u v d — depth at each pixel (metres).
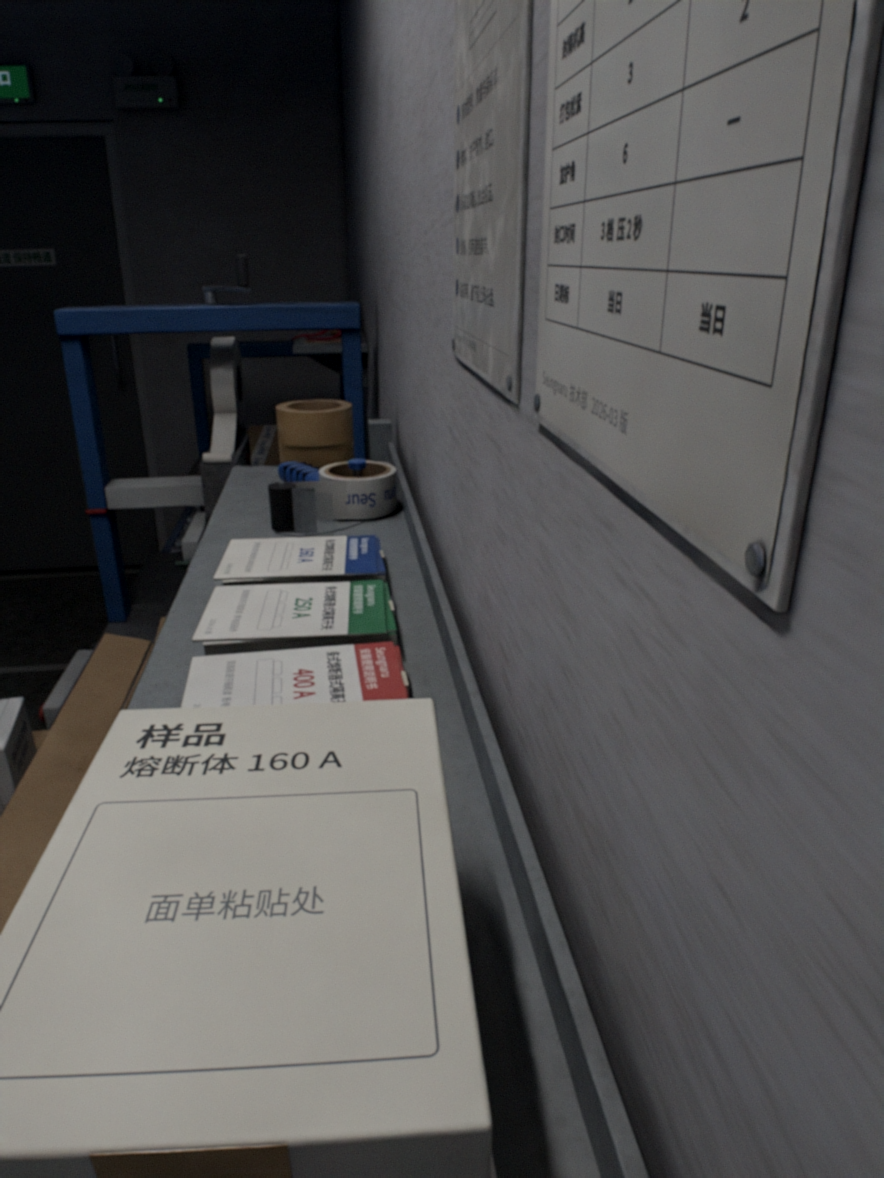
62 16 3.137
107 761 0.332
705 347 0.193
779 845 0.176
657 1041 0.256
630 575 0.263
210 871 0.273
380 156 1.303
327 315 1.575
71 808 0.303
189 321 1.544
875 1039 0.144
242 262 1.498
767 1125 0.185
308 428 1.099
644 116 0.220
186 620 0.695
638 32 0.219
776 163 0.156
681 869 0.232
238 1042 0.212
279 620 0.629
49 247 3.519
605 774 0.299
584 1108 0.286
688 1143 0.233
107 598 1.757
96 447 1.628
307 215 3.571
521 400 0.403
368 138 1.622
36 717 2.786
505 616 0.473
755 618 0.183
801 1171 0.170
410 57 0.805
